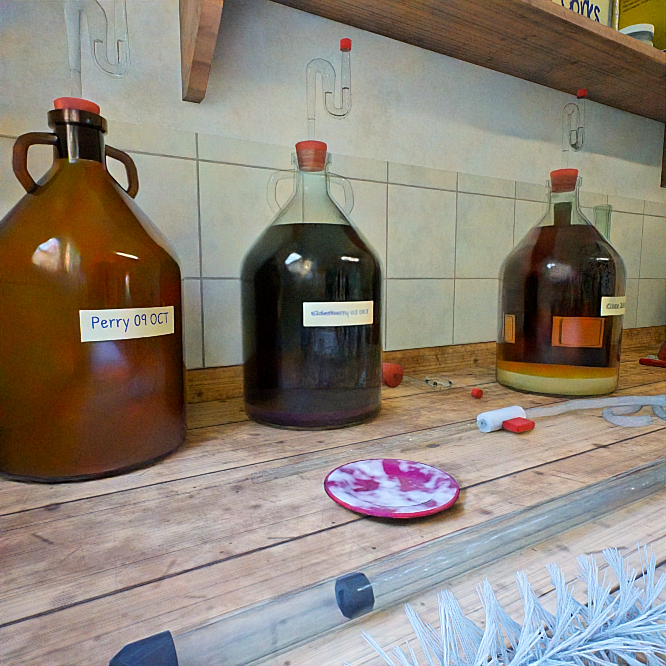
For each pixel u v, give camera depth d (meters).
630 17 0.990
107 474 0.405
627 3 0.993
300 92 0.694
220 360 0.663
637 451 0.457
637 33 0.939
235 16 0.638
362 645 0.215
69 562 0.279
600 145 1.058
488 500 0.356
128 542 0.300
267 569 0.272
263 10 0.656
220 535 0.308
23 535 0.309
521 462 0.430
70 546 0.296
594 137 1.045
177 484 0.385
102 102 0.570
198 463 0.429
